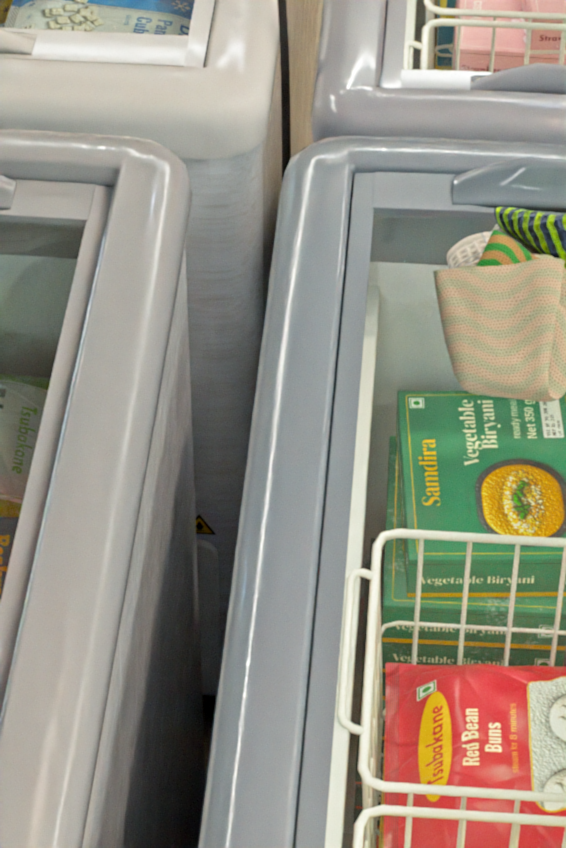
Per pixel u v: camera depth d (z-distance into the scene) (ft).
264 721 4.386
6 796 4.253
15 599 4.699
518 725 5.205
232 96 6.060
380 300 5.952
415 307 5.955
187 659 6.619
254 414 5.102
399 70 6.215
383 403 6.217
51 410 5.119
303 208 5.580
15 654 4.520
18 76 6.105
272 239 6.970
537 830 5.030
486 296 5.115
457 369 5.090
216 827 4.227
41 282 5.929
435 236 5.783
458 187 5.608
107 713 4.800
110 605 4.667
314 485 4.857
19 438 5.891
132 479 4.937
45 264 5.886
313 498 4.829
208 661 7.652
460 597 5.631
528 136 5.941
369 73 6.101
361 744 4.810
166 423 5.674
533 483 5.726
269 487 4.870
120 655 4.975
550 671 5.369
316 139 6.085
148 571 5.446
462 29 7.223
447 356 6.074
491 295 5.113
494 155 5.714
